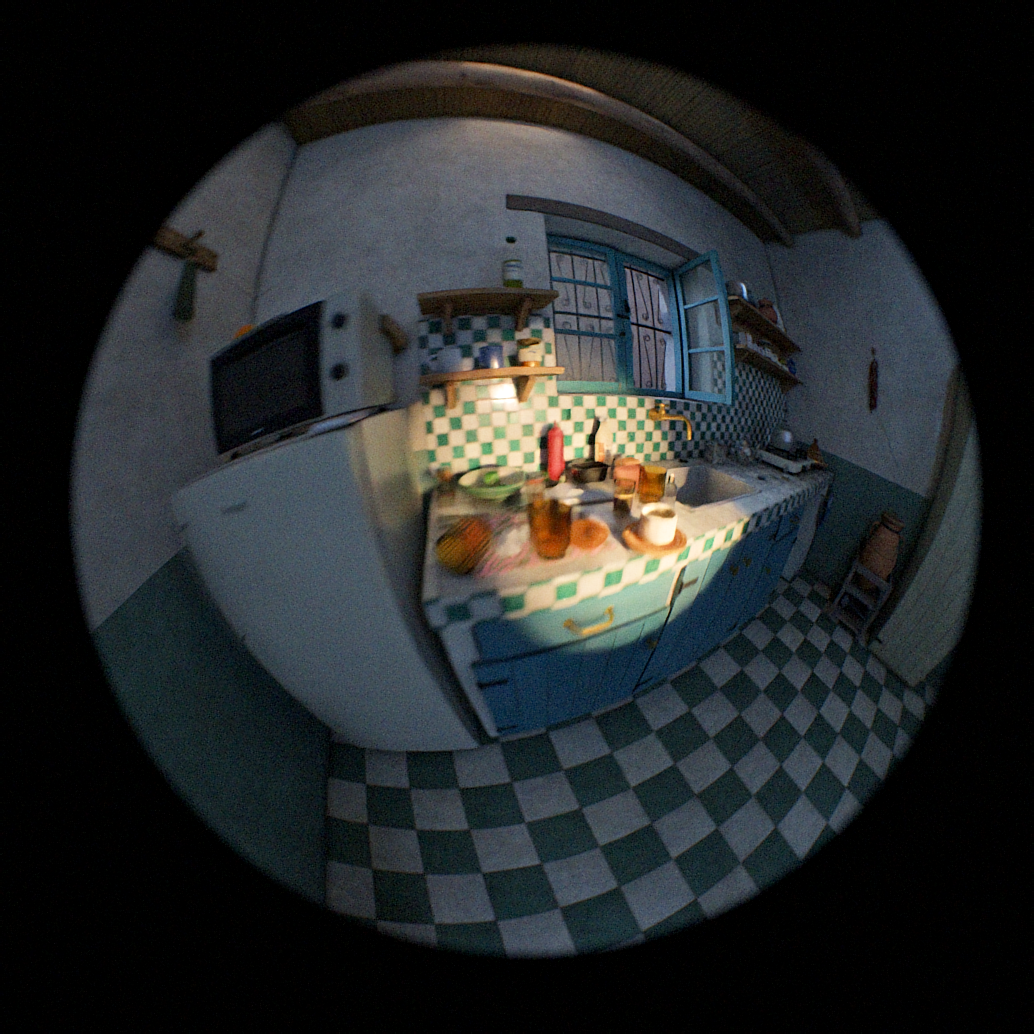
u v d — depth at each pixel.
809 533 1.144
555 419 0.898
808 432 1.215
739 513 0.637
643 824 0.321
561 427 0.998
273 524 0.284
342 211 0.391
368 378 0.429
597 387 1.159
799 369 1.122
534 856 0.260
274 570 0.306
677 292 1.042
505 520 0.687
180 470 0.253
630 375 1.173
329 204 0.340
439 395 0.845
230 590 0.278
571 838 0.326
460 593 0.445
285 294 0.487
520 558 0.532
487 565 0.514
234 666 0.319
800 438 1.314
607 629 0.629
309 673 0.399
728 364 0.866
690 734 0.647
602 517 0.682
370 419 0.395
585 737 0.765
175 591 0.186
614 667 0.705
